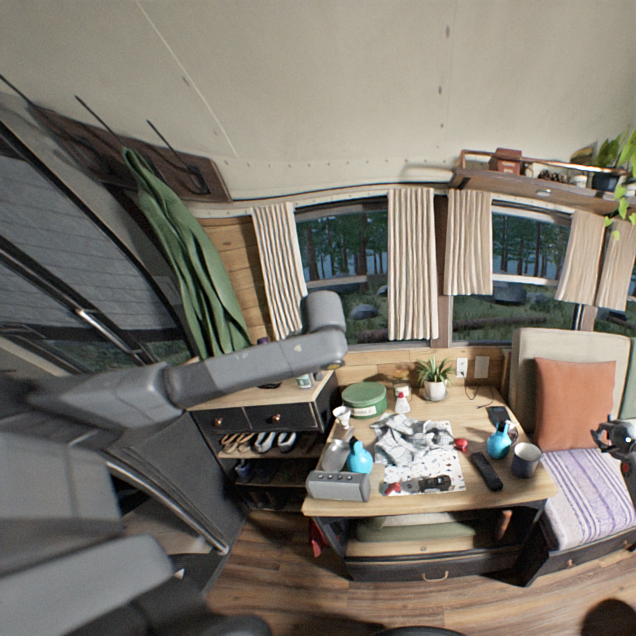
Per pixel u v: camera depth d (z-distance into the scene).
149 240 0.705
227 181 0.641
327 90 0.530
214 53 0.505
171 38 0.500
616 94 0.574
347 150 0.630
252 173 0.637
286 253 0.778
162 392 0.259
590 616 0.746
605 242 0.870
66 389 0.220
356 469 0.674
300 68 0.507
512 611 0.820
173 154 0.600
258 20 0.470
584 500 0.782
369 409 0.964
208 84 0.536
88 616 0.128
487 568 0.930
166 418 0.277
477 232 0.814
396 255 0.839
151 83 0.546
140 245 0.712
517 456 0.687
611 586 0.835
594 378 0.899
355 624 0.772
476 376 1.211
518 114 0.582
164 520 1.060
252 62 0.507
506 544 0.882
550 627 0.737
